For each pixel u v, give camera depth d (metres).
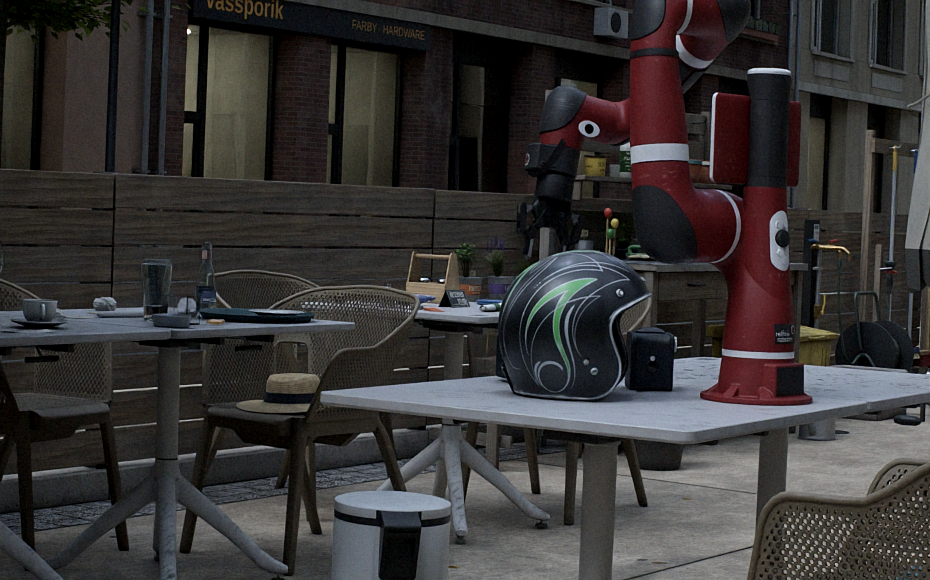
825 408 3.545
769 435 4.214
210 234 7.351
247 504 7.000
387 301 6.202
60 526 6.327
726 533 6.753
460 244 8.361
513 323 3.532
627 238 9.400
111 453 5.952
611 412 3.341
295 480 5.715
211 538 6.261
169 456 5.474
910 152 12.766
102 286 6.888
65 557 5.436
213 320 5.302
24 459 5.588
